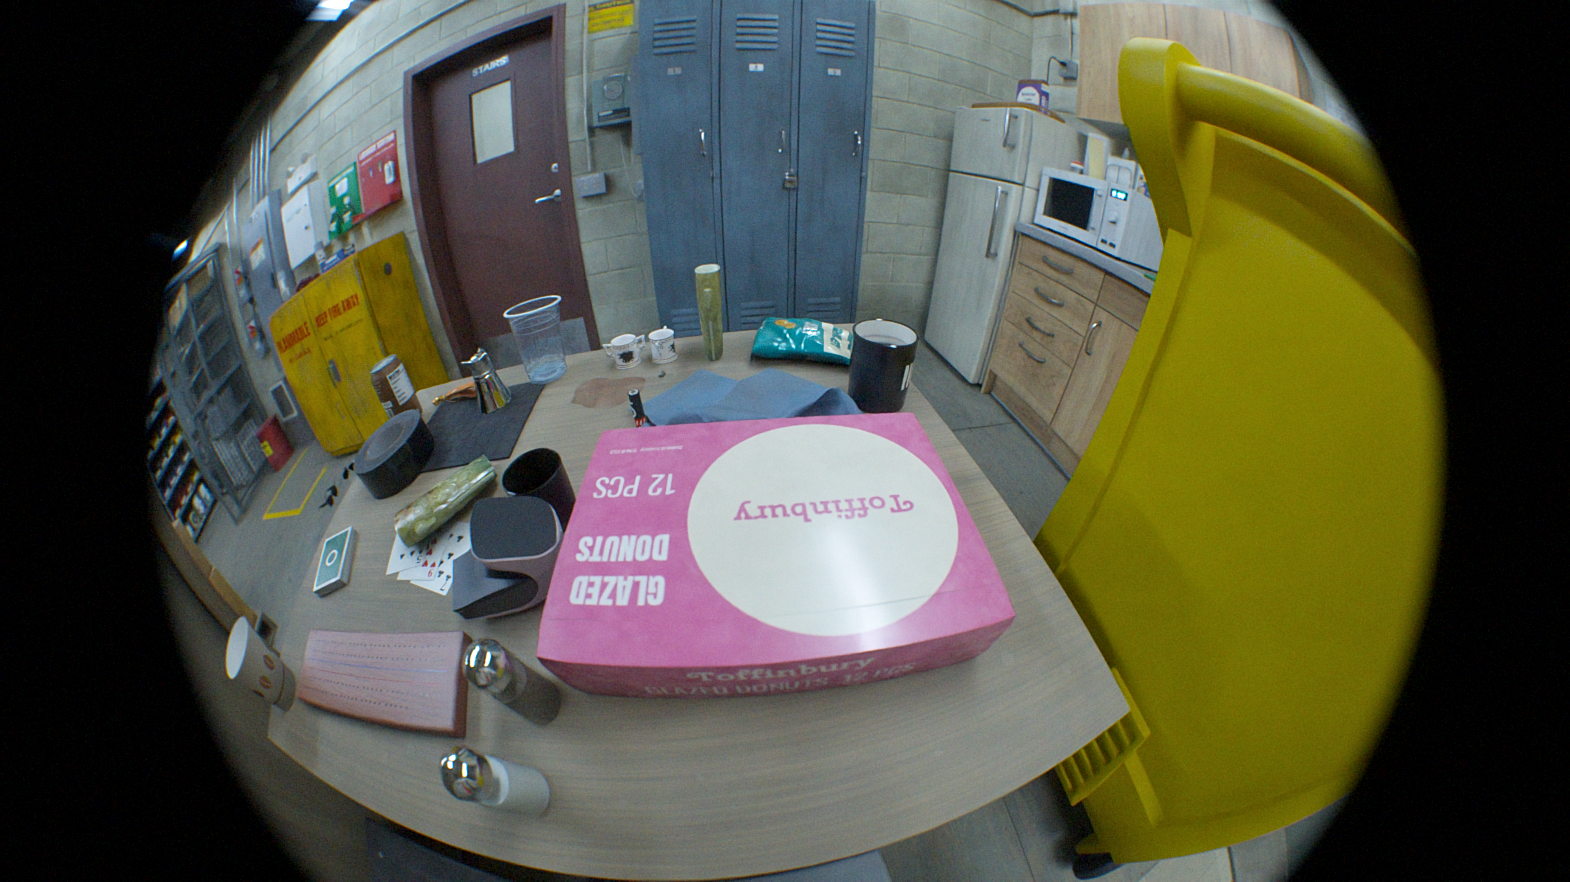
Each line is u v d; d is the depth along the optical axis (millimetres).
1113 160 946
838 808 180
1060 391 1422
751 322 1743
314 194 668
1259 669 205
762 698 239
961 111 1424
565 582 224
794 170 1341
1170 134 180
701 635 206
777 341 564
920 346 2375
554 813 154
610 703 225
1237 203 190
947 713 227
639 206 1644
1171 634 376
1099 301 1125
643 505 278
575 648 191
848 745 214
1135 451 452
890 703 235
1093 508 535
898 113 1558
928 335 2303
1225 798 165
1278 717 142
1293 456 194
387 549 287
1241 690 225
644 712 224
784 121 1198
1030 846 512
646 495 286
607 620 208
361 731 134
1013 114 1106
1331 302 105
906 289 2269
